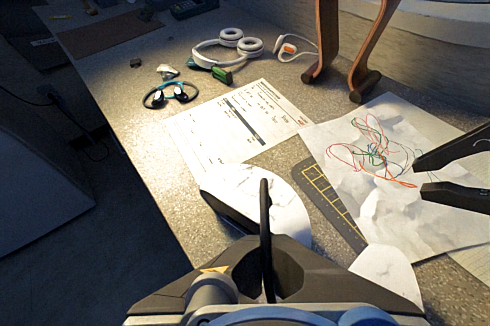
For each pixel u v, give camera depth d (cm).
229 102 62.1
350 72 55.0
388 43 60.5
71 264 138.6
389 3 43.8
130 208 156.6
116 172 175.6
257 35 82.0
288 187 36.4
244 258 12.5
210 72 71.2
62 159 147.3
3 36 139.3
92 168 179.9
